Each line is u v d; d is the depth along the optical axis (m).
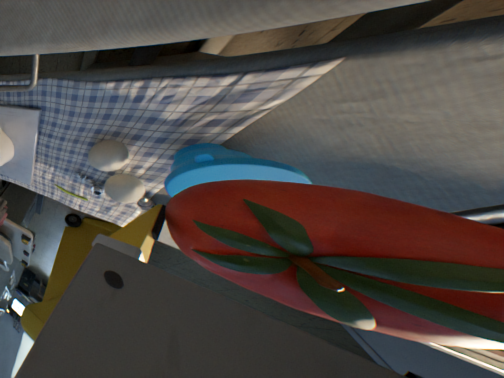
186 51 0.685
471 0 0.486
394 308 0.054
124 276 0.057
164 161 0.273
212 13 0.104
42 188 0.521
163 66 0.217
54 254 2.965
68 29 0.143
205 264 0.077
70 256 1.450
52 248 2.837
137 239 0.081
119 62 0.708
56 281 1.330
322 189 0.062
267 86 0.182
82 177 0.378
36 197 1.874
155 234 0.084
